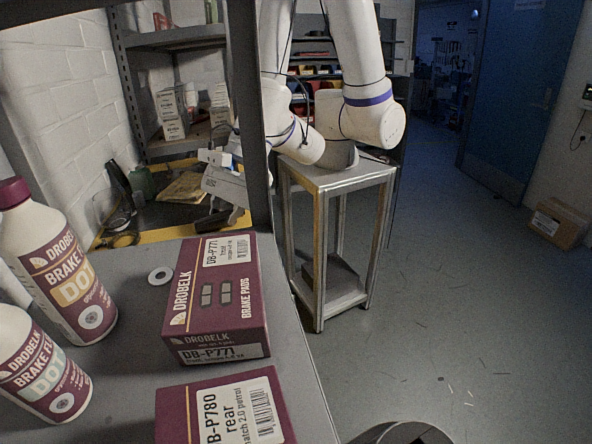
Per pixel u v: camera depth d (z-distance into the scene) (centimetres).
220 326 26.2
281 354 30.2
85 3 27.0
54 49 47.1
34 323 19.6
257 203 50.8
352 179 96.9
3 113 30.4
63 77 50.8
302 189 275.3
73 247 26.5
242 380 21.4
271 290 38.8
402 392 108.5
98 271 42.0
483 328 131.7
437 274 170.7
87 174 61.0
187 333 25.4
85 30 59.8
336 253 156.0
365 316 147.2
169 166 98.6
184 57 185.9
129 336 31.5
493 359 115.4
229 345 27.3
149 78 122.5
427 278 168.4
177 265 34.0
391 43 215.3
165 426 17.6
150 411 23.6
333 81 223.6
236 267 33.6
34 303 35.0
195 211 69.4
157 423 17.7
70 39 52.8
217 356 28.2
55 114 48.4
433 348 125.9
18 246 20.8
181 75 192.7
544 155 209.6
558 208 186.4
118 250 47.0
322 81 218.6
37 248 22.1
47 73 44.8
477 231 208.0
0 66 32.4
